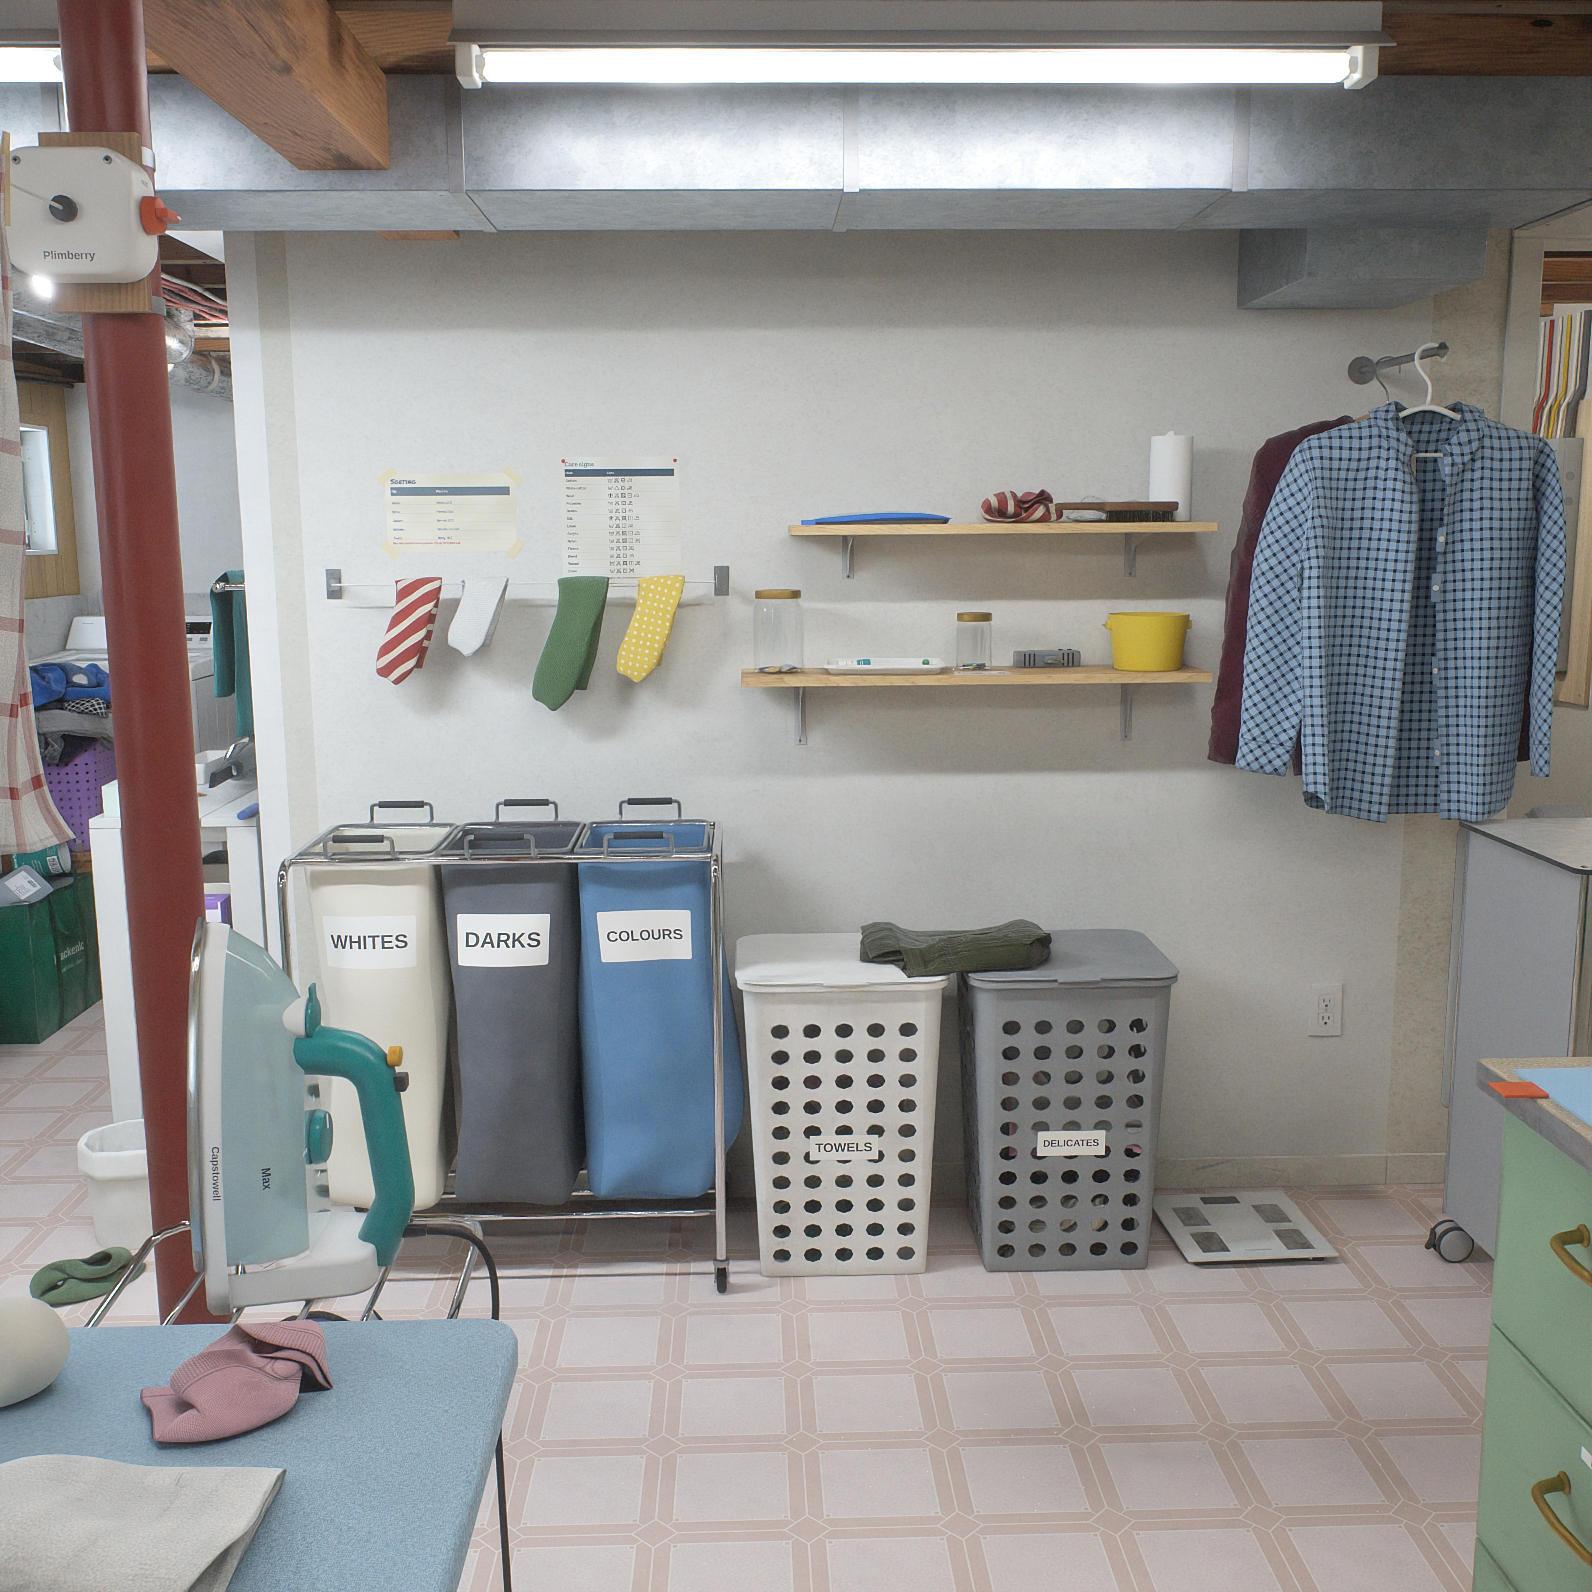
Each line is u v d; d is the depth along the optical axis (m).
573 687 3.159
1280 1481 2.408
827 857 3.334
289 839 3.292
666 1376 2.719
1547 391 5.320
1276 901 3.380
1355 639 2.958
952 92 2.411
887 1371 2.730
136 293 1.481
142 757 1.571
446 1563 0.837
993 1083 3.002
